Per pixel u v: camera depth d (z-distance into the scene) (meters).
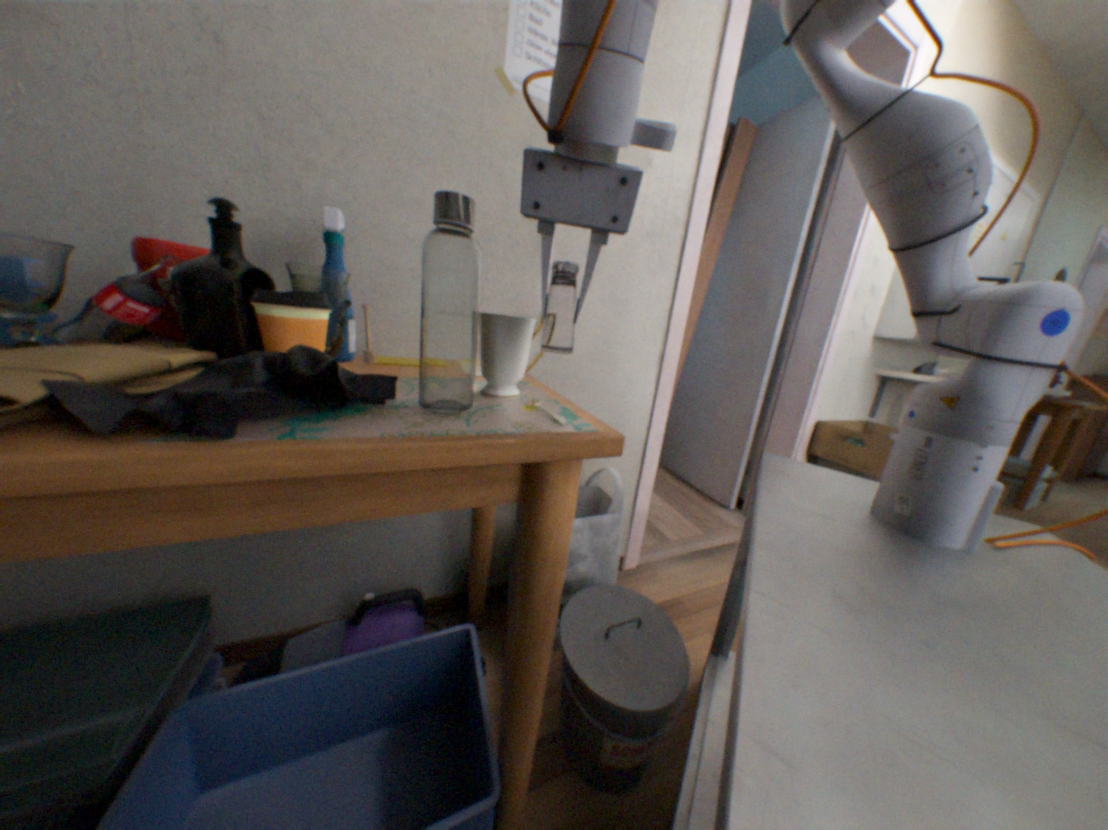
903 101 0.335
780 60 1.616
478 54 0.654
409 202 0.669
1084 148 1.892
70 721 0.472
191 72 0.514
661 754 0.680
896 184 0.357
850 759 0.178
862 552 0.372
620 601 0.732
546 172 0.284
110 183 0.510
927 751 0.186
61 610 0.611
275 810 0.541
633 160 0.836
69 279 0.517
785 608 0.277
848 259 1.293
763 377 1.562
